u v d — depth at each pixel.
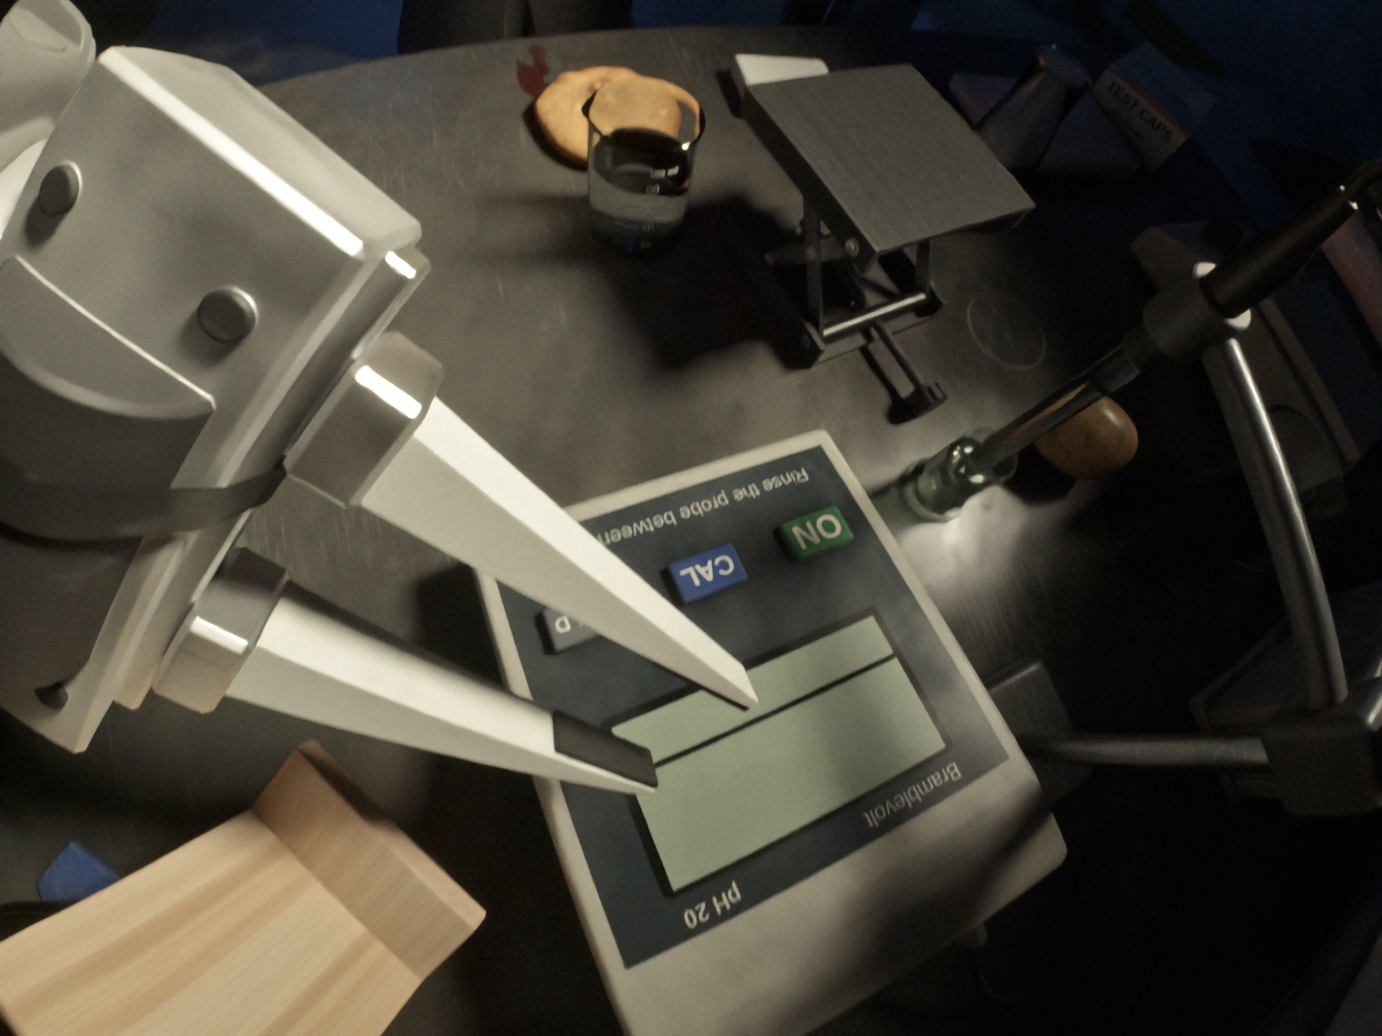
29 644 0.057
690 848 0.165
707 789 0.174
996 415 0.311
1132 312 0.368
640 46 0.357
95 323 0.053
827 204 0.223
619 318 0.283
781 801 0.175
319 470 0.078
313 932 0.144
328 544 0.223
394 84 0.308
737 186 0.328
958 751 0.188
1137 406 0.338
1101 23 2.402
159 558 0.069
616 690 0.186
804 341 0.284
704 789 0.174
